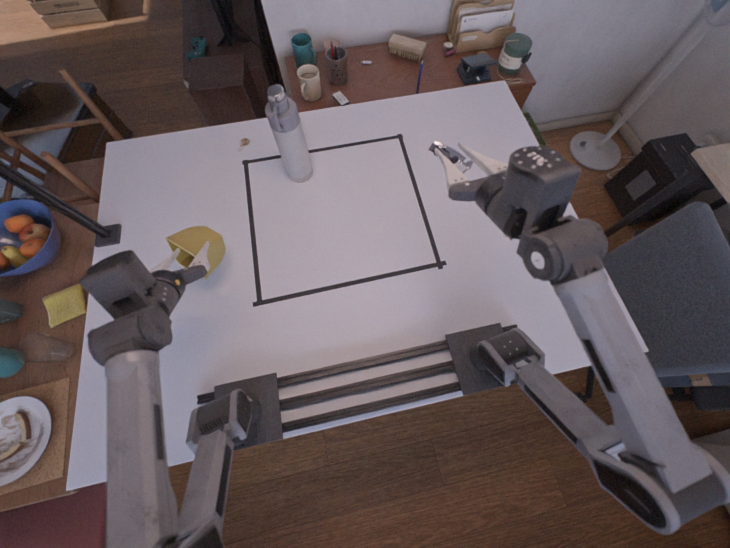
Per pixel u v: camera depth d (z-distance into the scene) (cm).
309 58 125.3
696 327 79.1
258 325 77.0
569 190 35.5
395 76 128.7
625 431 34.1
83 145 177.7
